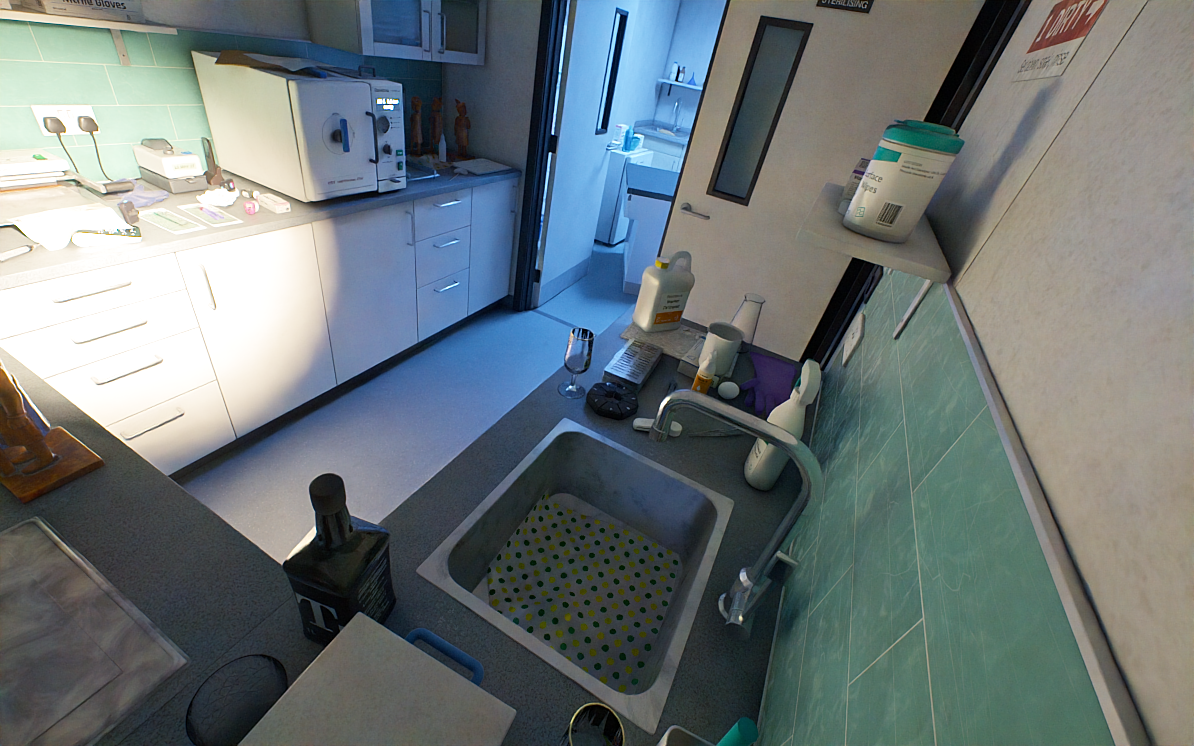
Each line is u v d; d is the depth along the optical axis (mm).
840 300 2192
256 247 1648
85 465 742
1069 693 224
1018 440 358
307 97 1608
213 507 1737
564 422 1030
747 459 995
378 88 1828
